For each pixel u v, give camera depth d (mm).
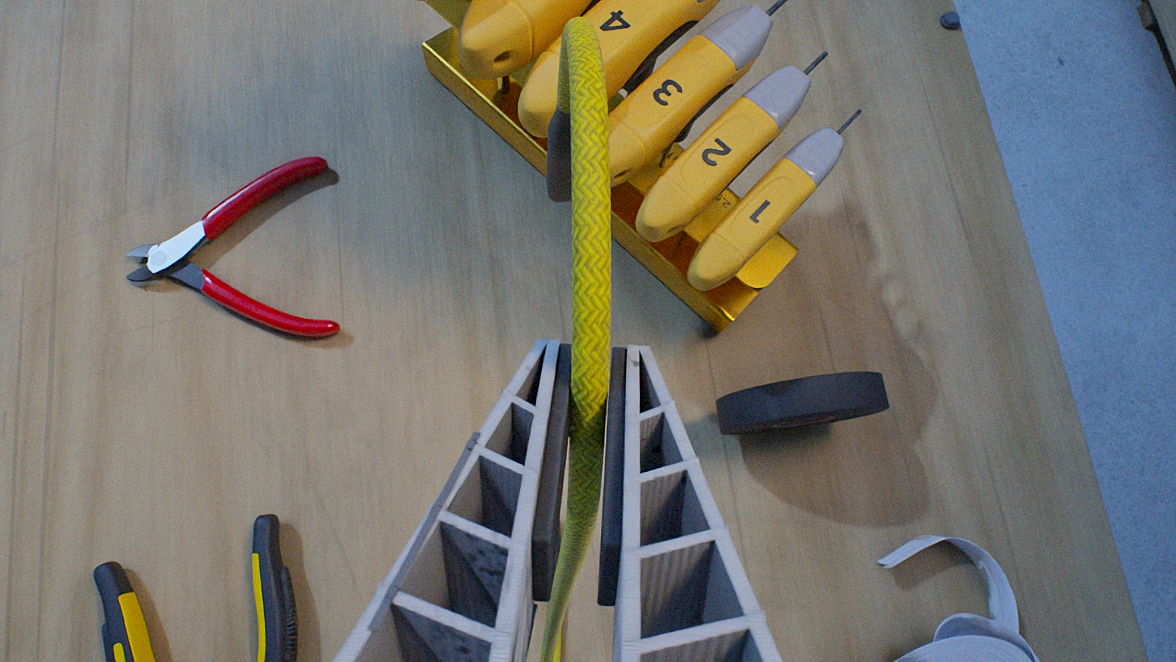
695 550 71
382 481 424
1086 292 1260
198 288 438
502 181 478
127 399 426
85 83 476
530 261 466
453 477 76
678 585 74
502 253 466
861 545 434
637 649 60
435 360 445
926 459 450
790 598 423
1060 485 452
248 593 403
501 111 458
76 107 471
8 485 409
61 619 393
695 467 79
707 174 305
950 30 535
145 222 454
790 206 319
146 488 414
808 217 487
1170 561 1148
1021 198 1299
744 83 511
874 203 494
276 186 457
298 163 457
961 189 501
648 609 74
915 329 472
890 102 515
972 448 454
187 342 437
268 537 394
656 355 455
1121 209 1309
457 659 65
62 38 483
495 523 85
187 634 396
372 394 437
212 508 414
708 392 452
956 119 516
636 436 83
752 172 493
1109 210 1306
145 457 418
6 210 450
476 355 447
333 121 481
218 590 403
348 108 484
